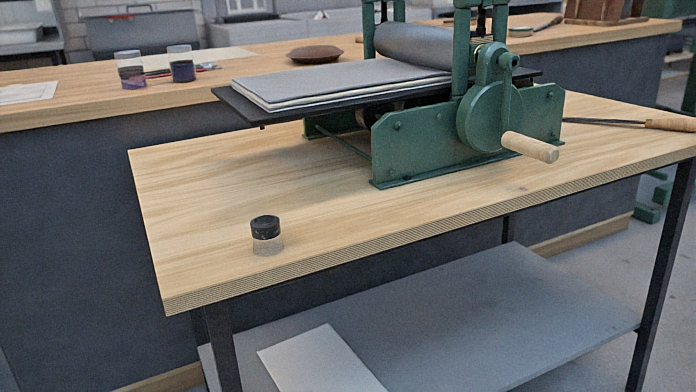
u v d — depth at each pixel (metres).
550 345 1.247
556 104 0.990
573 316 1.344
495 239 1.853
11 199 1.101
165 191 0.904
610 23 1.780
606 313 1.348
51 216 1.149
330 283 1.581
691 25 2.261
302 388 1.152
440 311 1.394
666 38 1.881
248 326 1.499
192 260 0.674
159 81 1.265
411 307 1.417
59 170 1.123
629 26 1.771
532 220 1.908
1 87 1.308
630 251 2.066
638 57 1.849
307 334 1.324
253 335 1.343
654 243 2.113
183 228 0.763
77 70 1.511
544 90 0.962
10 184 1.090
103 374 1.345
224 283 0.625
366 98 0.845
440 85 0.908
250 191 0.883
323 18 3.080
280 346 1.287
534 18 2.201
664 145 0.985
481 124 0.859
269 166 0.995
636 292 1.811
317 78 0.973
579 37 1.655
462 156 0.927
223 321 0.702
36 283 1.186
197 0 3.372
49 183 1.123
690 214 2.331
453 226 0.767
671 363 1.487
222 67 1.416
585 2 1.872
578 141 1.033
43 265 1.179
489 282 1.509
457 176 0.895
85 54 3.194
